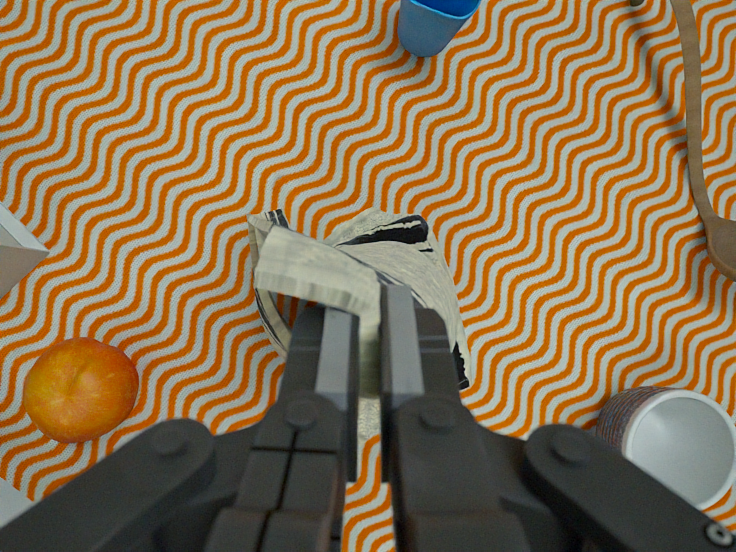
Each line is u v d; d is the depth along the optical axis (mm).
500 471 81
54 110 494
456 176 520
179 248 497
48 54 496
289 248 121
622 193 532
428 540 60
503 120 526
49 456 479
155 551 83
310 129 511
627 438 434
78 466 481
